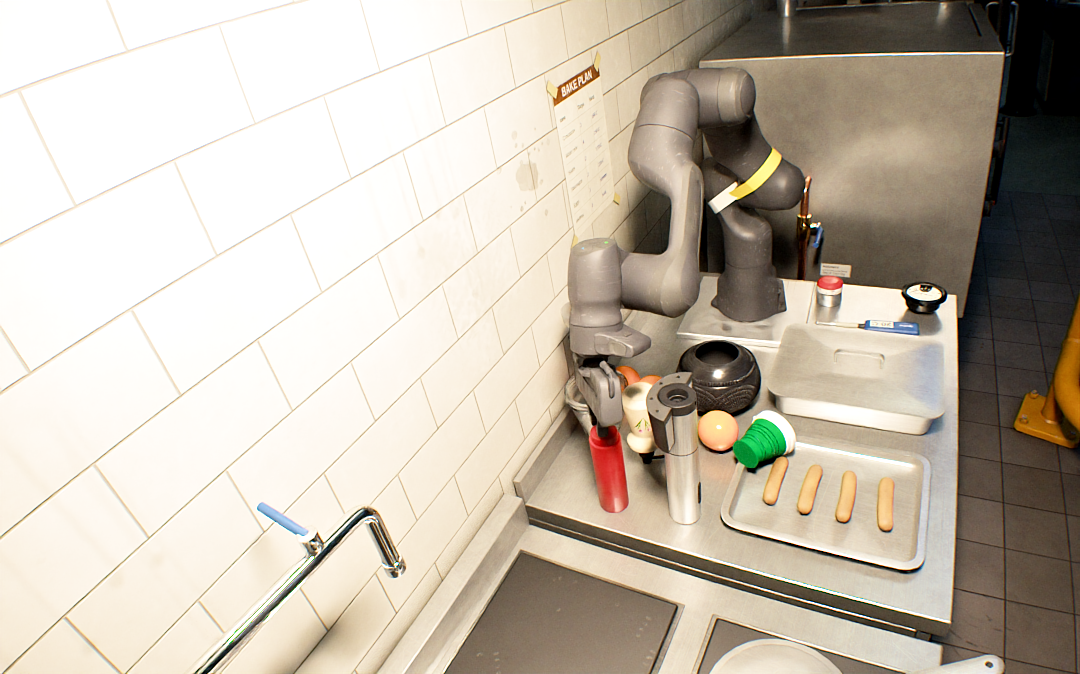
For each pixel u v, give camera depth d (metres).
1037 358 2.499
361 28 0.725
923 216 1.634
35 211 0.460
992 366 2.519
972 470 2.110
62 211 0.479
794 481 1.122
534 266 1.148
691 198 1.003
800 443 1.191
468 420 1.029
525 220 1.100
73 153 0.479
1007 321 2.739
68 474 0.507
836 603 0.936
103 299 0.518
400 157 0.813
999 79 1.369
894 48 1.495
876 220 1.705
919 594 0.892
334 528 0.640
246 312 0.647
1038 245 3.210
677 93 1.047
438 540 1.000
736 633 0.908
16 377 0.463
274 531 0.714
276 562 0.721
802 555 0.994
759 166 1.307
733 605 0.959
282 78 0.643
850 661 0.834
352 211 0.755
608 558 1.077
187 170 0.569
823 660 0.750
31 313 0.468
